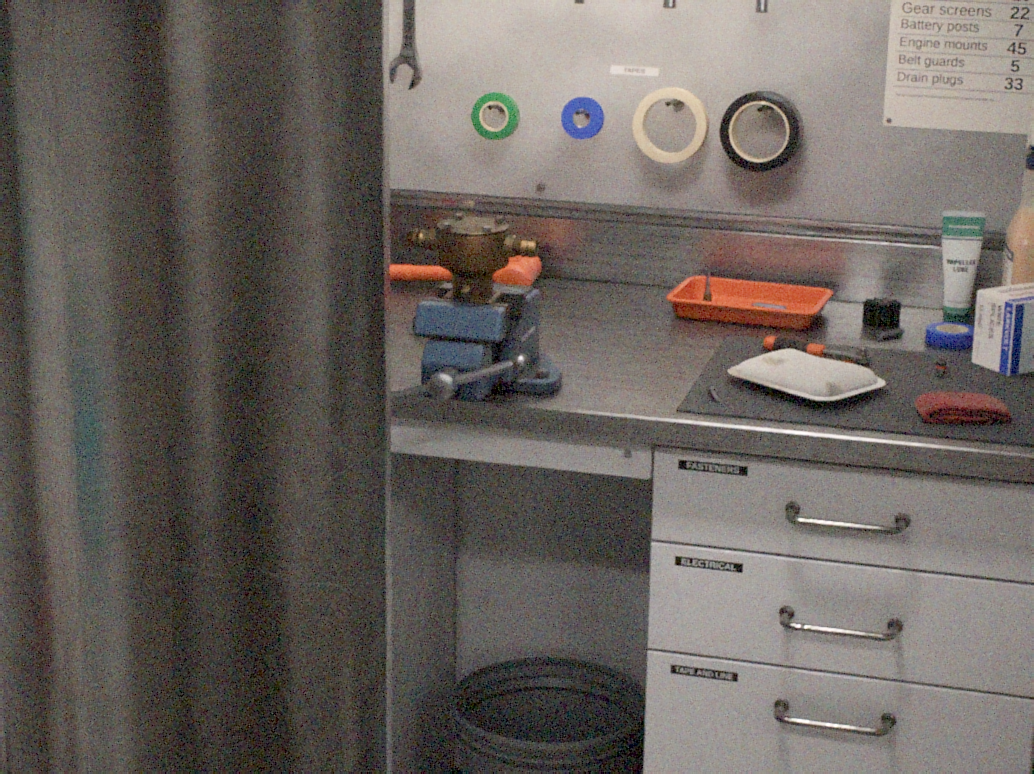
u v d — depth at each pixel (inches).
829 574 100.90
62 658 8.96
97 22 8.07
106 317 8.42
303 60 8.34
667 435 99.21
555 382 102.40
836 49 115.55
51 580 8.87
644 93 119.12
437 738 130.69
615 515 127.10
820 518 100.22
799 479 99.95
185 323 8.42
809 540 100.69
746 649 103.17
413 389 96.40
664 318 115.63
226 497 8.69
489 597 130.95
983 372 106.36
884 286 118.64
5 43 8.25
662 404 101.05
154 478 8.62
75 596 8.82
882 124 116.04
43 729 9.13
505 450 103.61
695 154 119.32
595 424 100.03
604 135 120.43
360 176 8.78
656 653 104.54
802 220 118.63
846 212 117.95
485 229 96.78
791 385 101.21
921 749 102.18
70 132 8.20
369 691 9.51
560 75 120.78
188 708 8.92
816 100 116.63
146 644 8.84
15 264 8.52
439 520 126.67
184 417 8.54
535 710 127.95
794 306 117.69
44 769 9.19
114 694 8.91
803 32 116.40
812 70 116.23
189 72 8.12
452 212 124.32
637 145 120.08
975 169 115.38
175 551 8.71
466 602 131.48
